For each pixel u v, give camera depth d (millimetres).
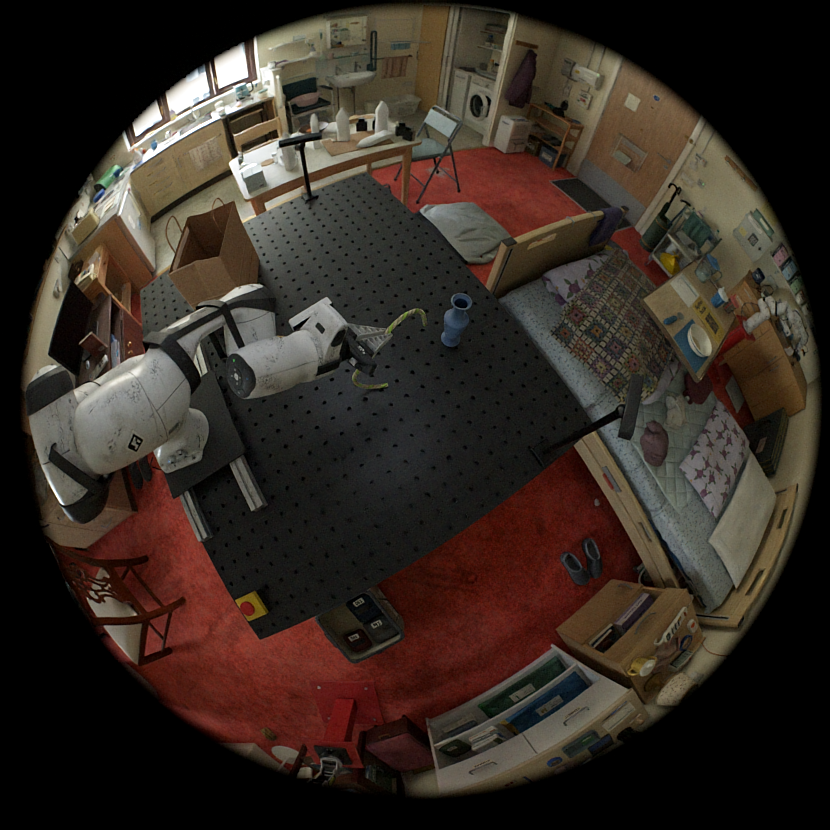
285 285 1047
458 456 894
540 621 1510
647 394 1225
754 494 982
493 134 2848
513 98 2257
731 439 1186
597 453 1363
